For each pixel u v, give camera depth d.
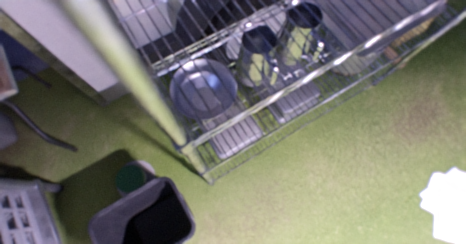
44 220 1.143
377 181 1.398
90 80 1.320
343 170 1.420
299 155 1.451
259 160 1.444
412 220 1.328
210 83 0.914
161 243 1.296
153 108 0.248
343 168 1.424
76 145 1.485
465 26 1.745
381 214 1.340
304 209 1.352
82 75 1.259
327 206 1.356
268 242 1.300
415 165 1.426
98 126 1.523
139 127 1.519
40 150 1.476
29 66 1.662
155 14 1.178
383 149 1.458
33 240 1.115
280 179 1.407
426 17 1.015
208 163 1.441
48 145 1.486
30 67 1.601
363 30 0.992
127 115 1.546
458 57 1.661
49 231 1.127
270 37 0.786
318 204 1.360
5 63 0.835
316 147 1.466
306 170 1.422
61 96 1.594
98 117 1.543
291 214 1.344
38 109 1.565
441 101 1.557
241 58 0.795
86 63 1.206
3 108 1.570
